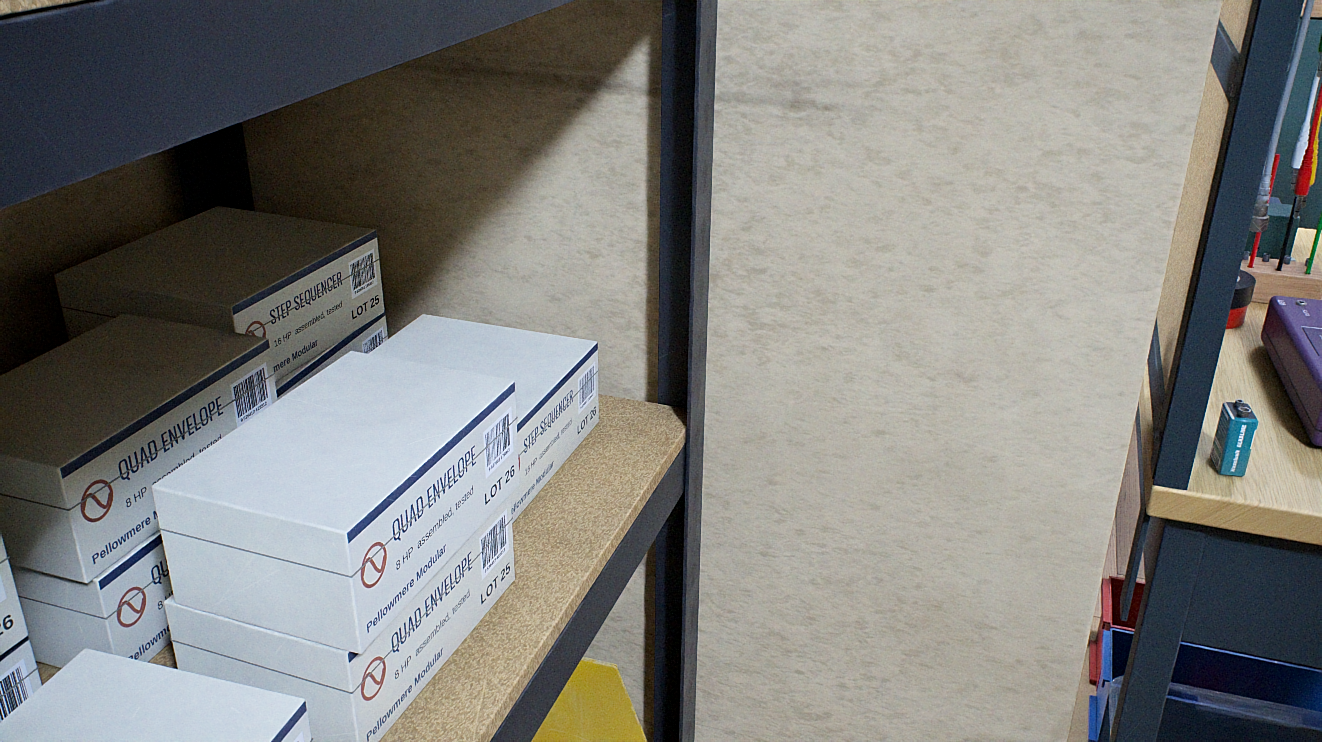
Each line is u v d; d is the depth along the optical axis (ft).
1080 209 2.376
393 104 2.777
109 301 2.355
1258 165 2.275
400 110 2.777
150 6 0.924
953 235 2.480
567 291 2.836
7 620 1.633
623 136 2.625
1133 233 2.362
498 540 2.054
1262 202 2.853
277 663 1.711
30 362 2.010
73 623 1.855
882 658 2.982
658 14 2.487
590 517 2.341
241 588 1.675
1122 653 4.622
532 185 2.749
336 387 1.939
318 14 1.133
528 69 2.632
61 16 0.844
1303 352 2.903
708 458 2.903
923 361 2.618
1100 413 2.537
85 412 1.849
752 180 2.572
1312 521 2.520
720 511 2.956
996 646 2.860
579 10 2.538
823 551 2.907
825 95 2.444
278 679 1.725
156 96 0.945
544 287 2.852
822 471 2.815
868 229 2.534
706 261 2.586
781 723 3.175
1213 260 2.373
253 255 2.493
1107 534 2.649
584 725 3.097
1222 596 2.712
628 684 3.293
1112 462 2.574
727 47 2.469
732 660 3.140
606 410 2.754
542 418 2.377
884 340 2.627
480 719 1.822
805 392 2.743
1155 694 2.857
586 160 2.679
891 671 2.990
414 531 1.730
